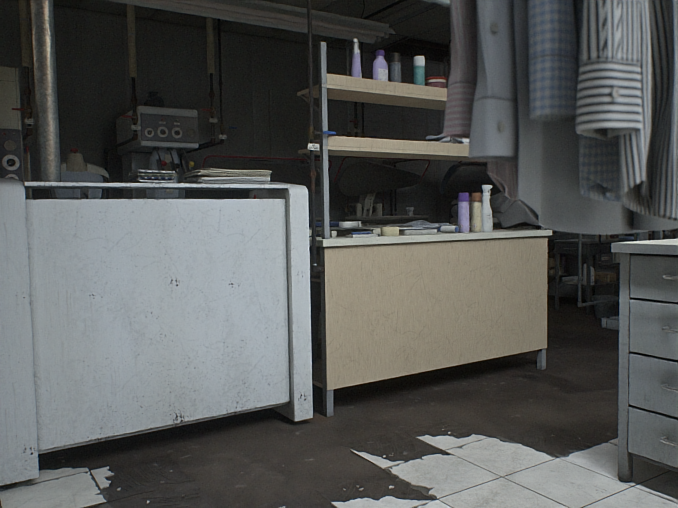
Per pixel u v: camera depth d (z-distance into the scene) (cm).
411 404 333.5
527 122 69.7
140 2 402.1
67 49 523.7
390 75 340.5
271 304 294.8
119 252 256.4
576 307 657.1
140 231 260.5
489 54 66.5
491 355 374.5
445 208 757.4
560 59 62.3
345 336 317.3
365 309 323.2
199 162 589.5
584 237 651.5
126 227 257.4
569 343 479.5
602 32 55.4
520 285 385.3
